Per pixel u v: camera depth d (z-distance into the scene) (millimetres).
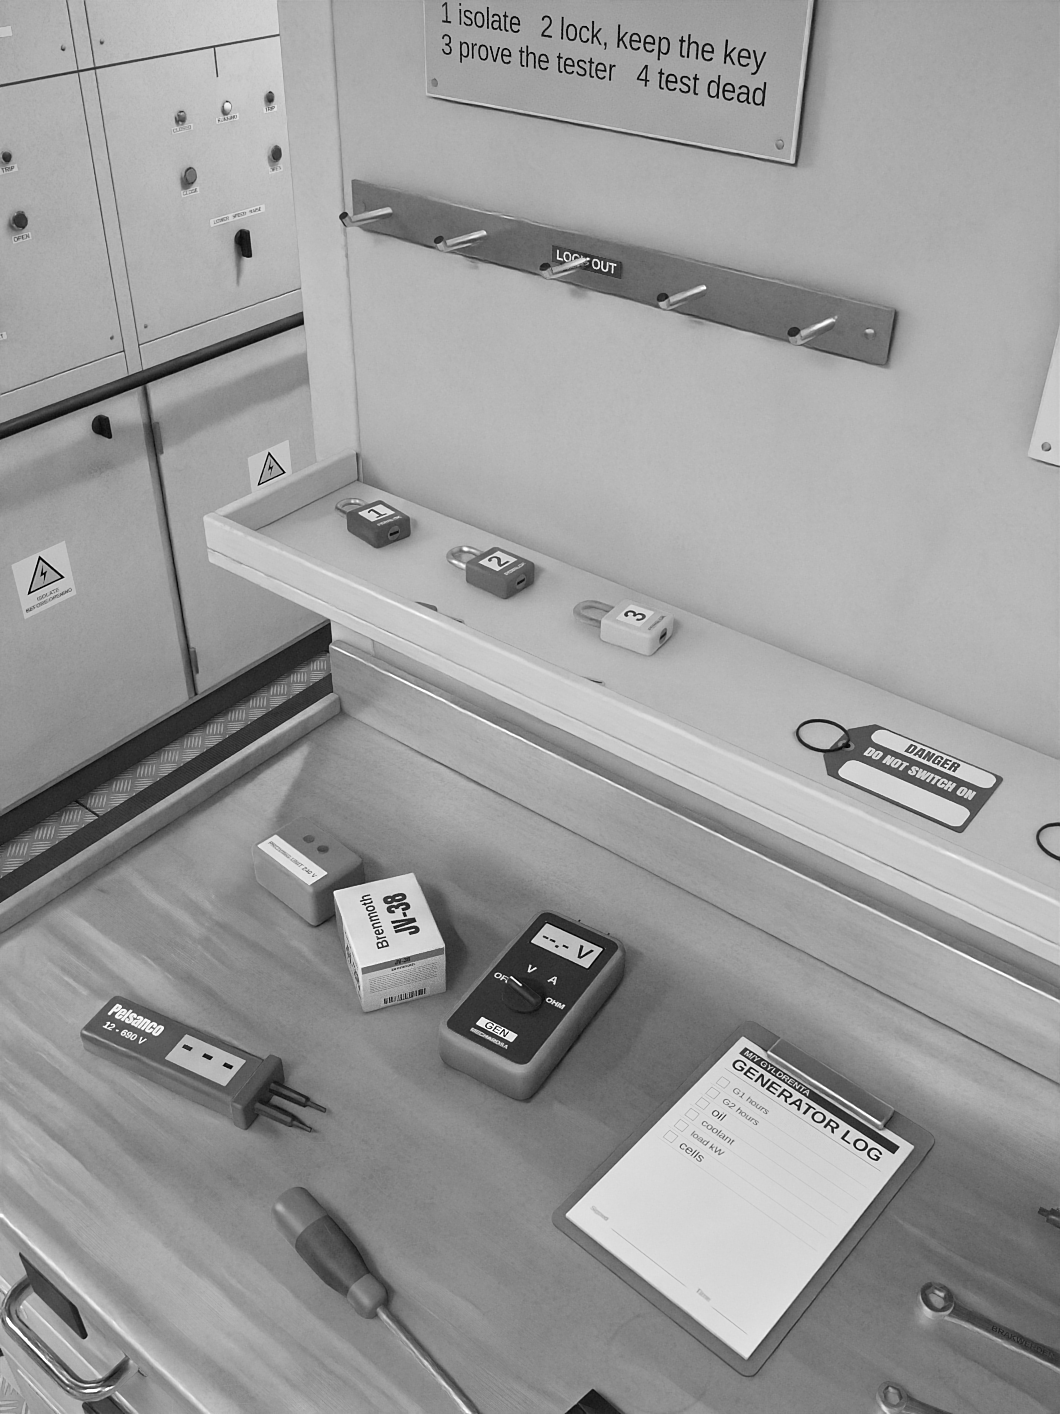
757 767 818
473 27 890
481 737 1234
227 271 2389
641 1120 960
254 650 2813
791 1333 830
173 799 1213
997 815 828
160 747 2759
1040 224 731
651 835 1148
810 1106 964
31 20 1918
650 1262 862
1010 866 790
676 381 936
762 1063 996
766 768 816
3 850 2504
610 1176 915
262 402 2562
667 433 962
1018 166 724
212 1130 948
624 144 872
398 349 1095
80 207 2103
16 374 2126
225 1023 1029
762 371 888
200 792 1234
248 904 1135
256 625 2789
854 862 803
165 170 2203
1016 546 831
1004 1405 792
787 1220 888
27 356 2130
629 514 1021
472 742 1246
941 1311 832
